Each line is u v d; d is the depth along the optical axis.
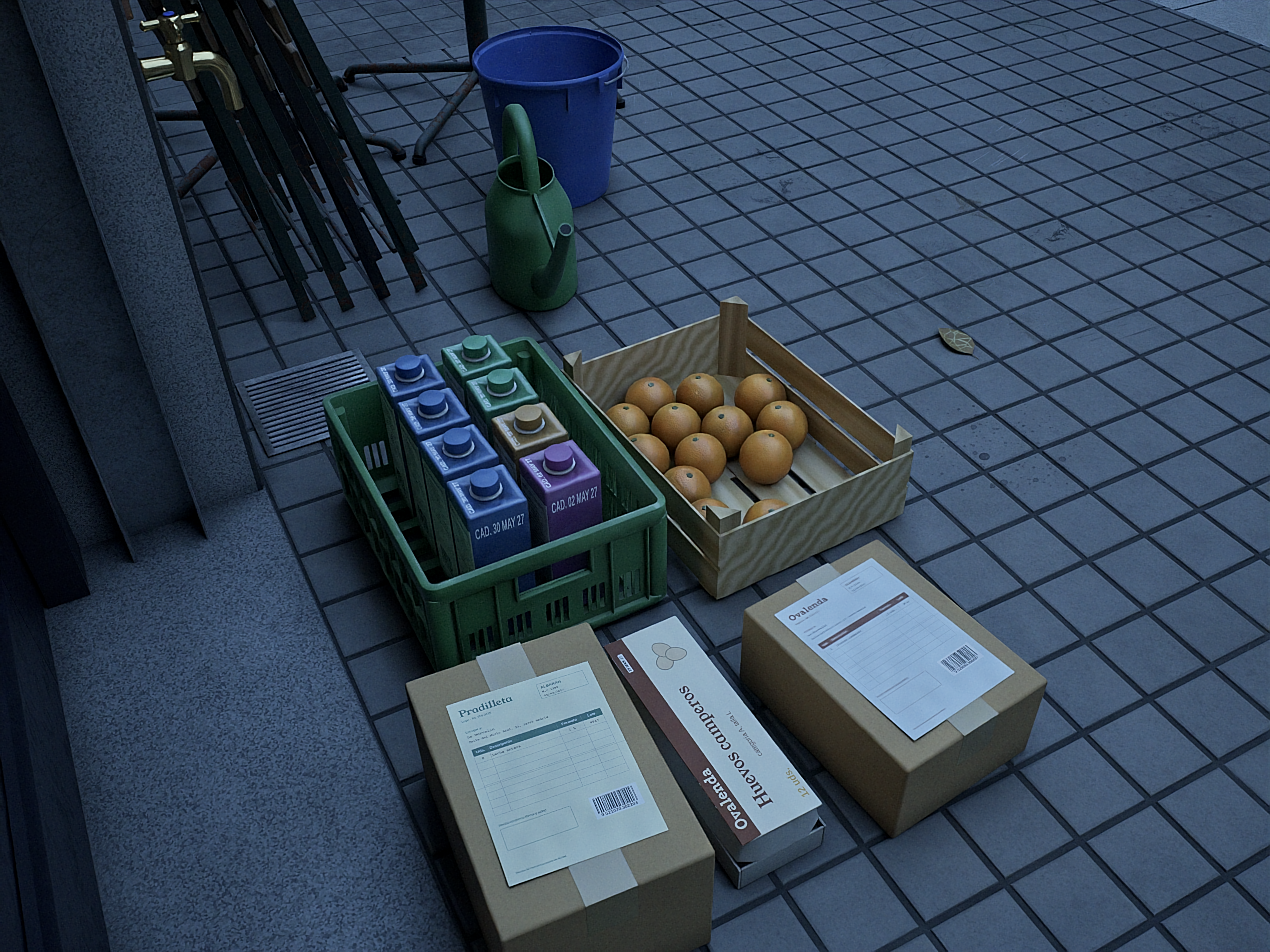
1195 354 1.855
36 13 1.182
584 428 1.518
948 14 2.998
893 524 1.572
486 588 1.295
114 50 1.235
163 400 1.497
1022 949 1.124
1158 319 1.934
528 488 1.354
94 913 1.112
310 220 1.857
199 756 1.308
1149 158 2.373
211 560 1.543
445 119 2.466
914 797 1.181
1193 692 1.352
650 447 1.587
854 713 1.189
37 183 1.268
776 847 1.164
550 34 2.261
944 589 1.482
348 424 1.561
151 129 1.299
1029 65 2.741
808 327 1.933
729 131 2.499
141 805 1.261
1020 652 1.401
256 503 1.626
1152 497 1.604
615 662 1.309
